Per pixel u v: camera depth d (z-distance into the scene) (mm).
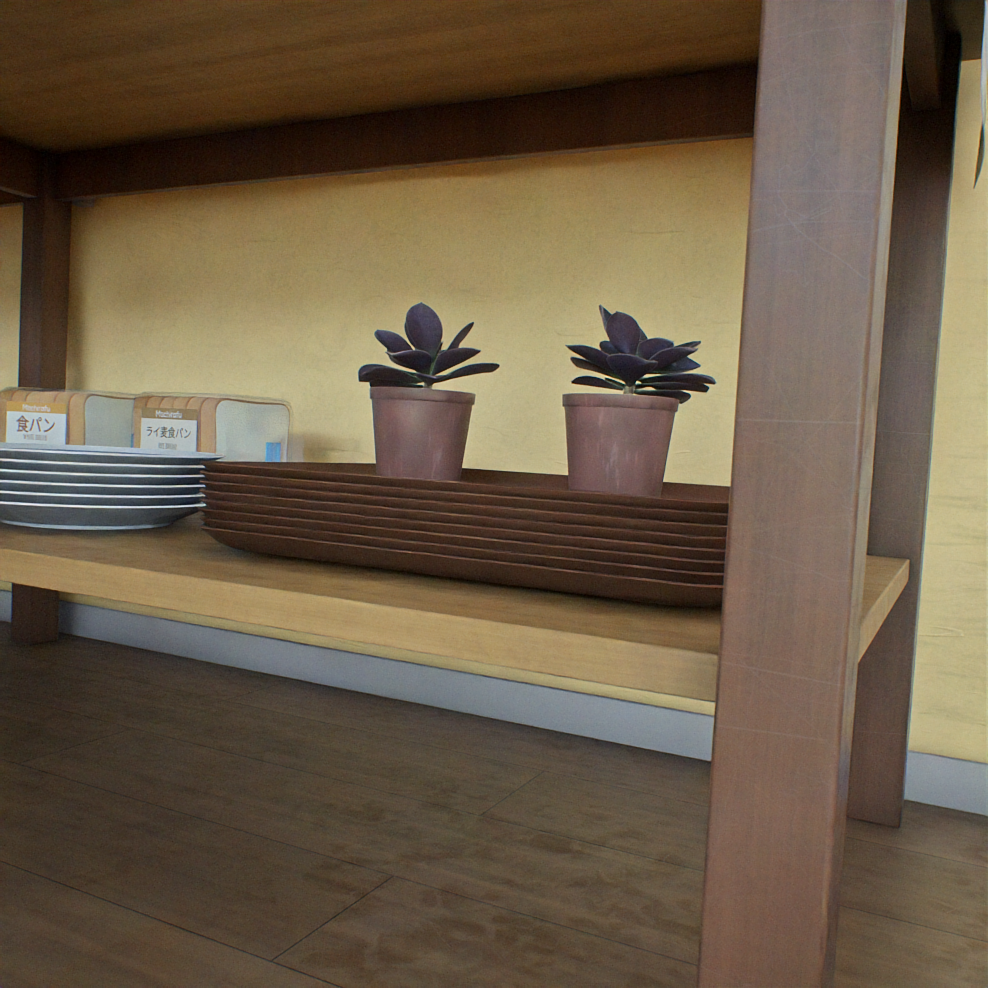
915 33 738
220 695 1257
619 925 705
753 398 385
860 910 749
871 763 931
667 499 514
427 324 752
